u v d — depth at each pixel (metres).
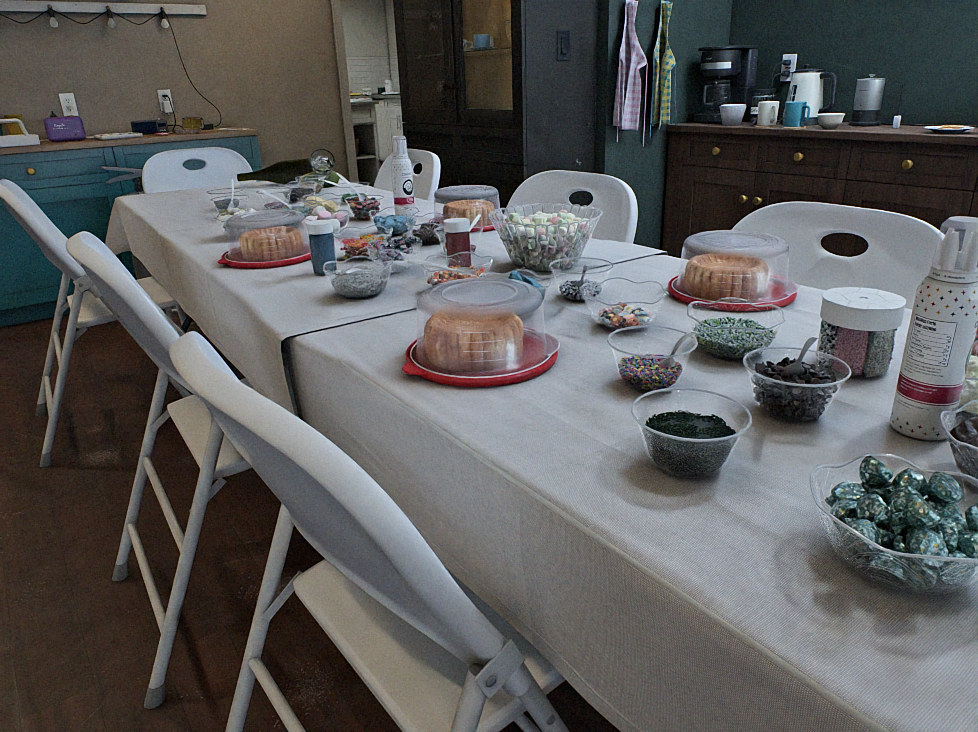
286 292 1.248
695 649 0.498
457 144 3.333
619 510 0.591
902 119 2.869
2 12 3.443
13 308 3.525
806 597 0.487
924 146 2.448
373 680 0.827
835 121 2.704
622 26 2.989
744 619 0.470
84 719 1.297
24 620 1.547
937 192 2.451
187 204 2.237
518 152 2.978
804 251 1.337
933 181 2.452
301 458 0.544
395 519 0.554
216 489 1.286
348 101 4.586
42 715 1.309
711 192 3.218
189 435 1.427
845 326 0.800
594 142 3.167
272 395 1.169
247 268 1.423
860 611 0.473
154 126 3.811
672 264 1.335
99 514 1.925
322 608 0.942
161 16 3.814
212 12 3.982
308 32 4.324
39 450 2.283
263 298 1.218
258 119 4.297
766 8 3.217
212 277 1.384
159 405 1.591
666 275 1.265
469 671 0.671
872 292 0.836
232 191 1.974
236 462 1.311
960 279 0.625
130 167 3.597
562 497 0.613
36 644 1.478
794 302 1.095
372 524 0.548
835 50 3.016
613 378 0.847
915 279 1.162
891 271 1.202
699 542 0.548
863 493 0.526
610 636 0.583
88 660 1.432
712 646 0.483
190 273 1.567
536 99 2.910
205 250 1.595
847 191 2.704
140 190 3.424
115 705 1.324
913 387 0.671
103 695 1.347
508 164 3.055
